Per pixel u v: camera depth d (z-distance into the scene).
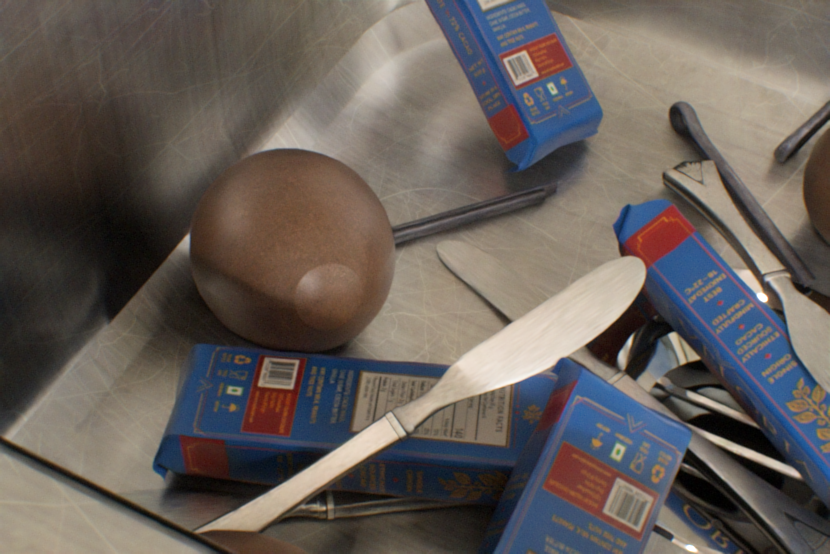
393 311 0.436
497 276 0.447
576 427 0.343
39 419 0.387
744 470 0.394
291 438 0.370
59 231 0.378
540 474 0.338
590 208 0.473
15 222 0.358
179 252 0.432
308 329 0.376
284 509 0.358
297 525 0.383
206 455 0.377
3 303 0.365
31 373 0.384
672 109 0.497
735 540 0.389
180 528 0.165
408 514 0.388
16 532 0.159
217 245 0.385
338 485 0.377
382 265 0.384
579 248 0.461
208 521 0.377
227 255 0.381
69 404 0.394
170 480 0.389
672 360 0.450
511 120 0.467
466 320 0.436
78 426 0.394
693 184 0.466
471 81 0.477
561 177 0.482
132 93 0.388
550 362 0.364
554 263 0.456
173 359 0.414
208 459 0.378
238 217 0.382
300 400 0.378
